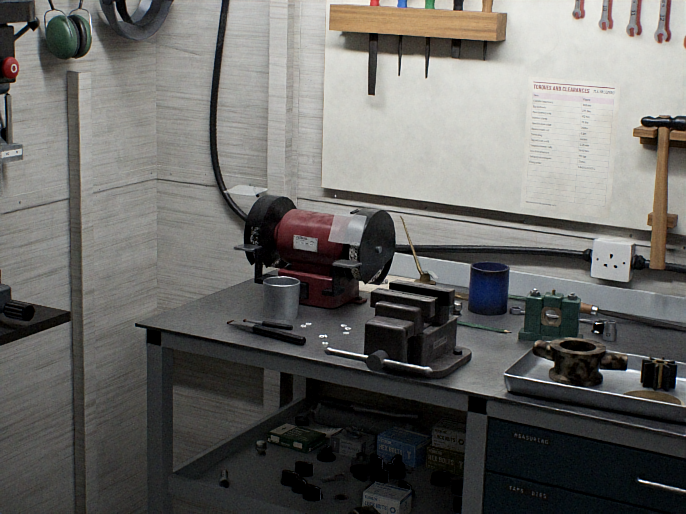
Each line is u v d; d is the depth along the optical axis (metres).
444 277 3.028
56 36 2.904
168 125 3.371
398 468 2.850
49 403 3.166
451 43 2.876
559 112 2.823
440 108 2.959
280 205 2.868
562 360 2.344
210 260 3.390
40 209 3.037
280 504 2.618
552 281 2.898
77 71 3.085
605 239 2.840
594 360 2.338
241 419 3.443
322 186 3.153
